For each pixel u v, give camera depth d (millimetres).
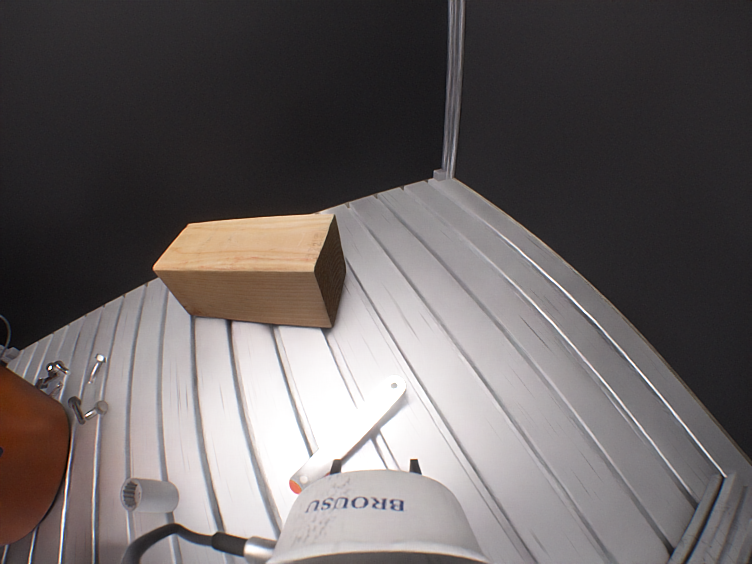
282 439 198
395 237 373
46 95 123
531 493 151
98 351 253
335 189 419
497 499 154
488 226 386
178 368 244
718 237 124
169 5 144
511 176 359
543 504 142
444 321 275
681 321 176
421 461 183
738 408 115
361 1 231
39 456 113
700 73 91
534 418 195
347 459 187
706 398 149
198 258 234
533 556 116
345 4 227
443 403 216
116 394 213
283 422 209
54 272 233
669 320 191
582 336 243
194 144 268
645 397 181
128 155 225
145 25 145
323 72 284
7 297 193
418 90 356
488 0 225
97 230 251
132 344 265
